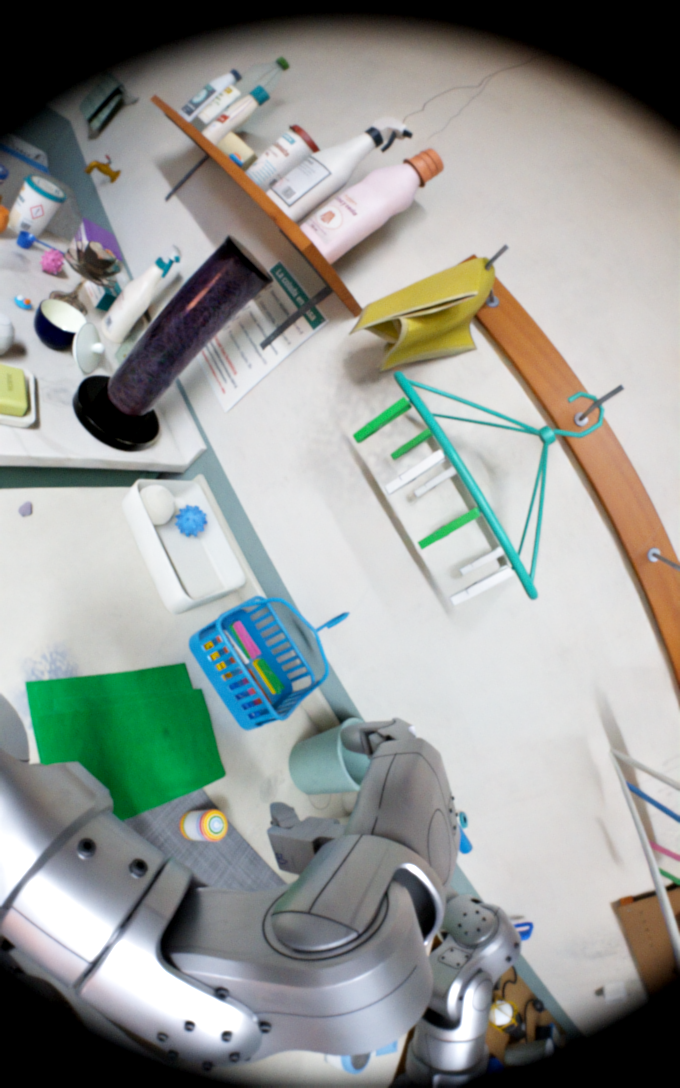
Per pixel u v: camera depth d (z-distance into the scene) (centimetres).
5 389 37.1
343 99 47.7
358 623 63.9
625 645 46.9
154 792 36.4
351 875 9.5
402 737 20.1
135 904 6.8
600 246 38.8
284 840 15.5
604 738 49.3
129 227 75.8
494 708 56.4
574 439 44.9
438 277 37.6
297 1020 5.4
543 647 52.2
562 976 55.0
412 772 15.3
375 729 23.7
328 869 10.0
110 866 7.3
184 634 54.9
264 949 7.0
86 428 51.8
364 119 47.5
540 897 56.1
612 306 40.4
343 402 59.4
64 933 5.2
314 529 64.7
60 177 93.4
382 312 40.2
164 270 59.7
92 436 53.0
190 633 56.1
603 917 50.3
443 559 56.7
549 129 35.8
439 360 52.3
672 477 41.2
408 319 37.8
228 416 68.8
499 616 54.4
